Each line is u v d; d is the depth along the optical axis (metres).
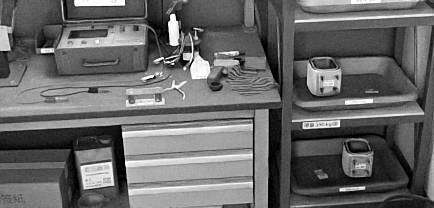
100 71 2.478
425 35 2.774
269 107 2.271
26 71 2.529
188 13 2.903
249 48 2.682
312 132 3.229
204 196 2.454
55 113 2.221
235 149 2.376
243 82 2.389
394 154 3.277
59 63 2.450
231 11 2.915
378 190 2.893
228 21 2.935
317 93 2.782
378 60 3.002
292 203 2.844
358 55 3.060
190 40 2.511
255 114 2.314
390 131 3.191
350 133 3.249
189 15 2.908
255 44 2.719
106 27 2.653
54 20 2.870
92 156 2.746
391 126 3.178
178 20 2.765
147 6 2.874
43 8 2.842
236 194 2.461
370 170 2.972
